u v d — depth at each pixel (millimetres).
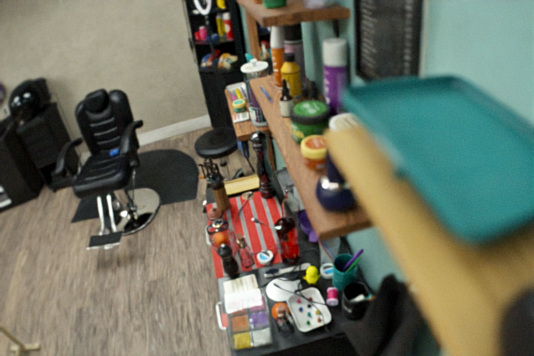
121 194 2527
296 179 735
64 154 2104
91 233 2576
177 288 2138
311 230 1141
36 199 3050
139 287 2157
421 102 349
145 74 2996
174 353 1804
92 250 2434
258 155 1223
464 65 383
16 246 2538
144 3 2495
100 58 2703
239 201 1361
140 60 2878
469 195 240
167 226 2559
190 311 2009
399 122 320
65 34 2372
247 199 1360
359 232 1043
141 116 3288
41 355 1741
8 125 2613
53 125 2664
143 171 3119
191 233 2485
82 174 2228
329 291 1007
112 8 2406
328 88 784
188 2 2600
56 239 2560
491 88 349
